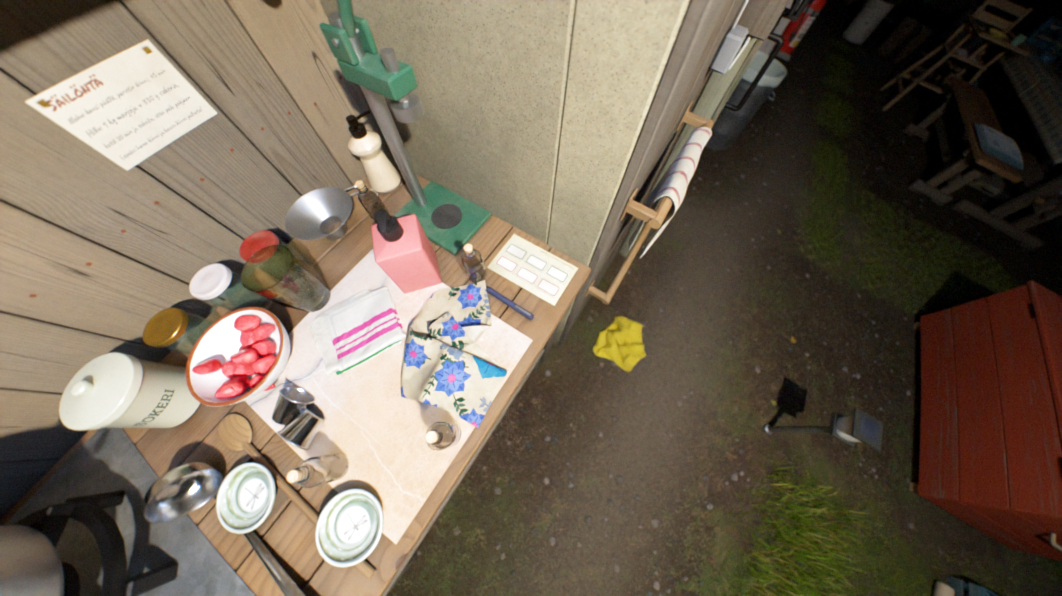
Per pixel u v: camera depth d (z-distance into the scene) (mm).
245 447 416
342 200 581
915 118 2547
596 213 532
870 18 2982
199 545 365
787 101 2465
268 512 372
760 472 1192
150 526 369
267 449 427
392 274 479
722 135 1961
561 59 342
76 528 358
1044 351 948
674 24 256
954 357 1247
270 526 388
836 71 2794
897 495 1158
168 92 344
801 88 2592
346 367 470
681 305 1522
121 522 367
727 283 1592
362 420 454
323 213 589
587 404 1293
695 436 1250
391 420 457
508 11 326
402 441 444
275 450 427
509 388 489
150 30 305
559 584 1008
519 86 404
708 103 810
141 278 414
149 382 375
